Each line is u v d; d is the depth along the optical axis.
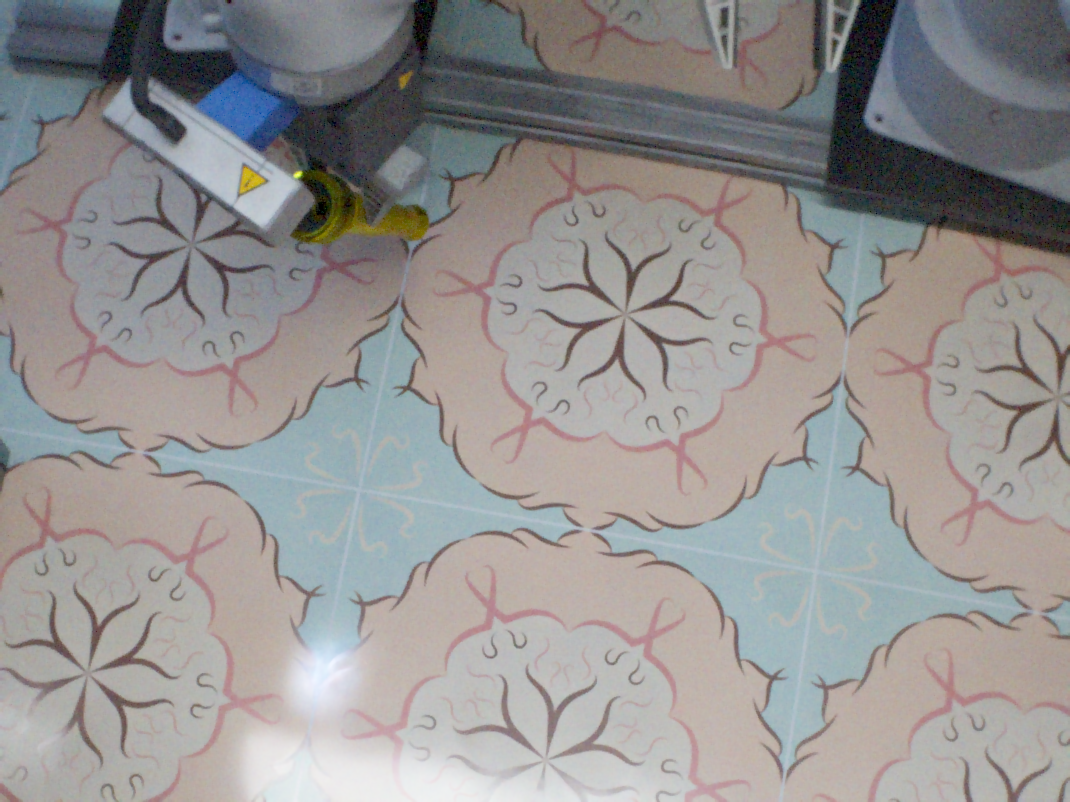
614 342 1.004
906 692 0.958
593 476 0.987
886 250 1.014
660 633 0.967
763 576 0.973
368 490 0.987
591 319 1.007
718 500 0.983
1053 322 1.003
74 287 1.017
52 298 1.016
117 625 0.973
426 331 1.007
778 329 1.004
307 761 0.955
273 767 0.955
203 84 1.004
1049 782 0.946
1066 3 0.738
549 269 1.014
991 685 0.958
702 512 0.982
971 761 0.949
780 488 0.984
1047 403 0.992
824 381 0.997
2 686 0.967
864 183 0.984
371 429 0.995
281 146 1.034
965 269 1.011
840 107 0.995
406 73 0.766
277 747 0.957
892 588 0.971
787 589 0.971
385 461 0.991
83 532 0.985
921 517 0.979
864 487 0.983
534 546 0.979
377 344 1.006
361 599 0.974
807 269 1.012
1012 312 1.005
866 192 0.983
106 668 0.968
